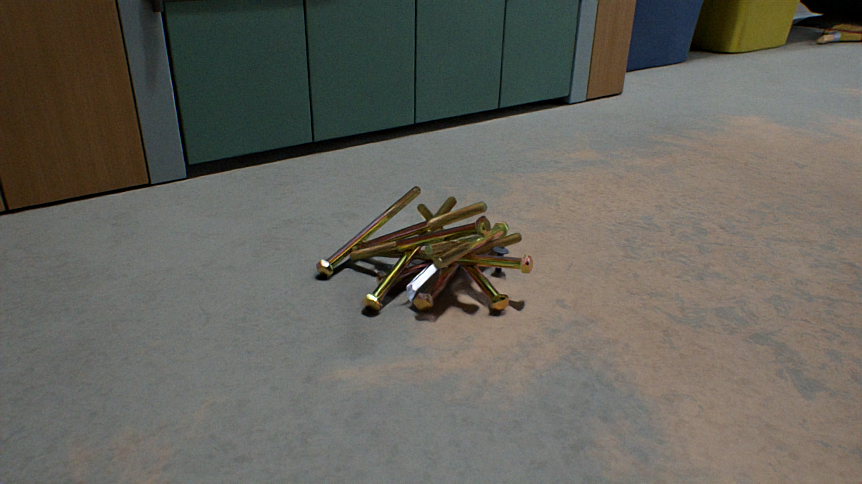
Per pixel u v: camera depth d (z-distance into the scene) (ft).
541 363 1.429
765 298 1.703
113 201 2.212
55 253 1.858
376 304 1.576
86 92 2.101
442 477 1.126
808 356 1.472
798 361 1.454
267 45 2.411
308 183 2.401
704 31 5.251
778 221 2.165
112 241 1.934
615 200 2.307
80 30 2.028
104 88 2.129
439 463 1.156
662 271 1.829
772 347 1.501
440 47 2.892
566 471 1.144
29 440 1.187
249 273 1.773
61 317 1.558
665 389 1.356
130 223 2.053
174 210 2.152
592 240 2.004
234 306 1.618
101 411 1.262
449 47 2.922
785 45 5.663
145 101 2.221
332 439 1.205
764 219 2.178
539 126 3.161
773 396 1.341
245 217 2.112
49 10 1.960
